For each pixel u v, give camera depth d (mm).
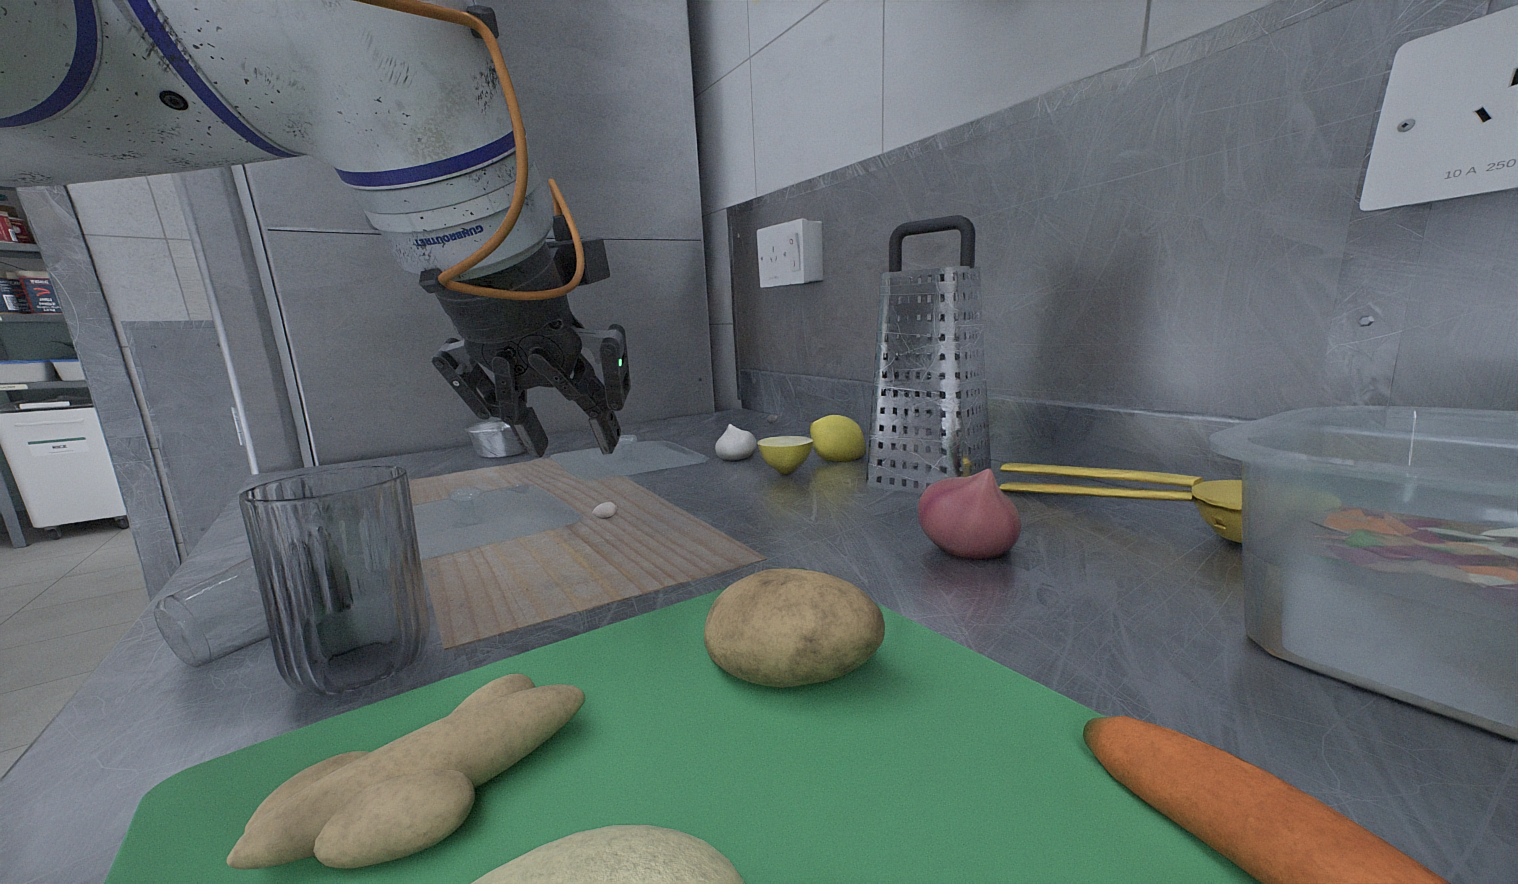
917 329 572
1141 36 541
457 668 338
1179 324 541
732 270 1151
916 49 732
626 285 1048
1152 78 537
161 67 297
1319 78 458
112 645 2324
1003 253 671
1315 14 456
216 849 220
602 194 1008
